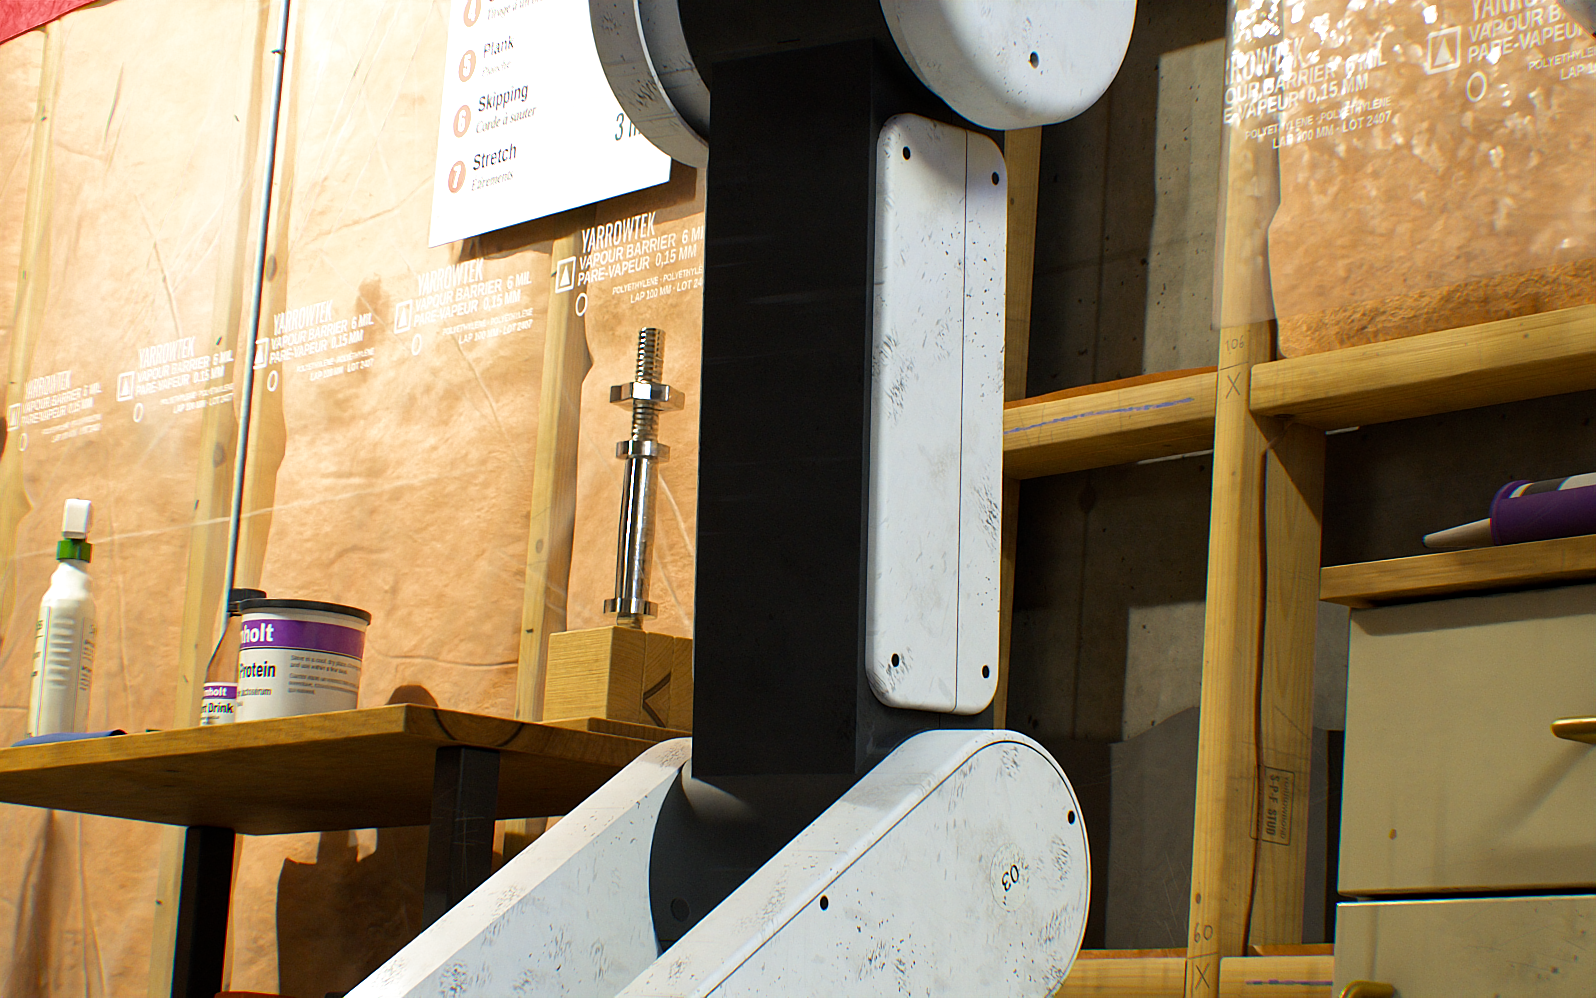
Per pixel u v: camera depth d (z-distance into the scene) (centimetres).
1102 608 347.4
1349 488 325.3
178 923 419.8
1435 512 317.1
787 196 187.8
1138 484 346.2
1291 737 318.2
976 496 188.6
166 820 417.1
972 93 184.0
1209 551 319.6
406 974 176.2
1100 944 340.0
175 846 448.4
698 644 188.4
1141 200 351.9
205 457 457.4
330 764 350.6
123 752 361.6
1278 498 319.9
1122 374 350.2
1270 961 306.6
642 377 357.2
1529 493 235.3
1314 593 321.2
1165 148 350.5
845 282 185.2
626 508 355.0
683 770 188.5
